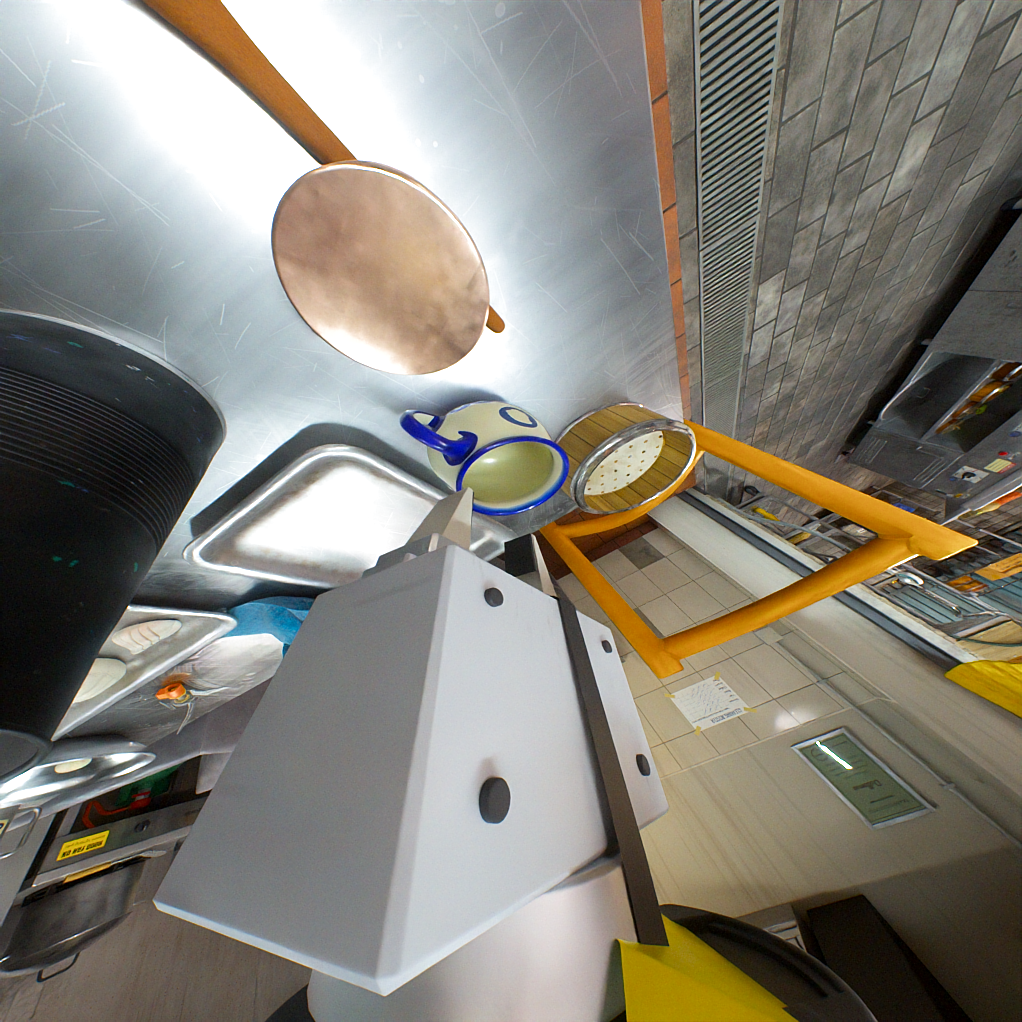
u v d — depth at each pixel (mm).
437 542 95
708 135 719
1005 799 1083
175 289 139
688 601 1868
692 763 1480
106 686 308
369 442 230
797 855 1209
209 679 428
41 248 119
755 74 661
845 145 823
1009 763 1025
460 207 149
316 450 200
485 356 209
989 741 1064
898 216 1036
